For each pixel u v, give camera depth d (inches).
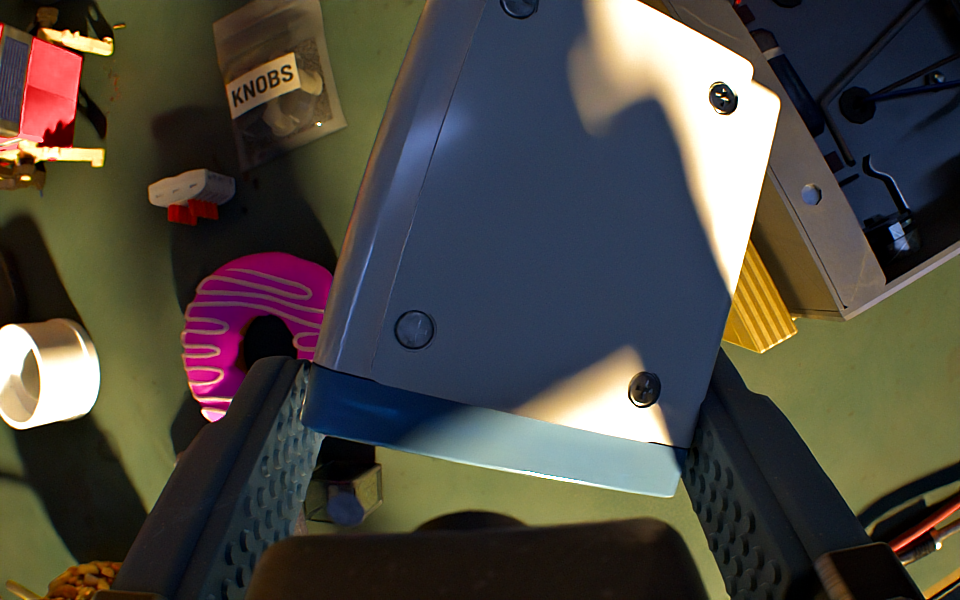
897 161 6.80
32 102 9.83
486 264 2.89
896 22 6.65
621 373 3.24
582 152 3.00
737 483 3.00
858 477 11.58
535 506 11.99
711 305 3.49
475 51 2.73
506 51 2.78
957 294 11.17
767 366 11.52
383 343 2.75
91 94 11.89
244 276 10.55
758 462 3.04
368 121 11.58
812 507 2.71
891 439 11.48
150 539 2.36
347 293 2.74
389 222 2.76
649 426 3.34
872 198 6.86
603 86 2.99
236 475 2.85
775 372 11.52
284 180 11.77
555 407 3.12
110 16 11.71
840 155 6.85
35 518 12.94
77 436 12.60
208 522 2.54
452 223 2.80
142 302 12.18
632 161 3.11
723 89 3.27
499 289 2.93
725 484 3.09
